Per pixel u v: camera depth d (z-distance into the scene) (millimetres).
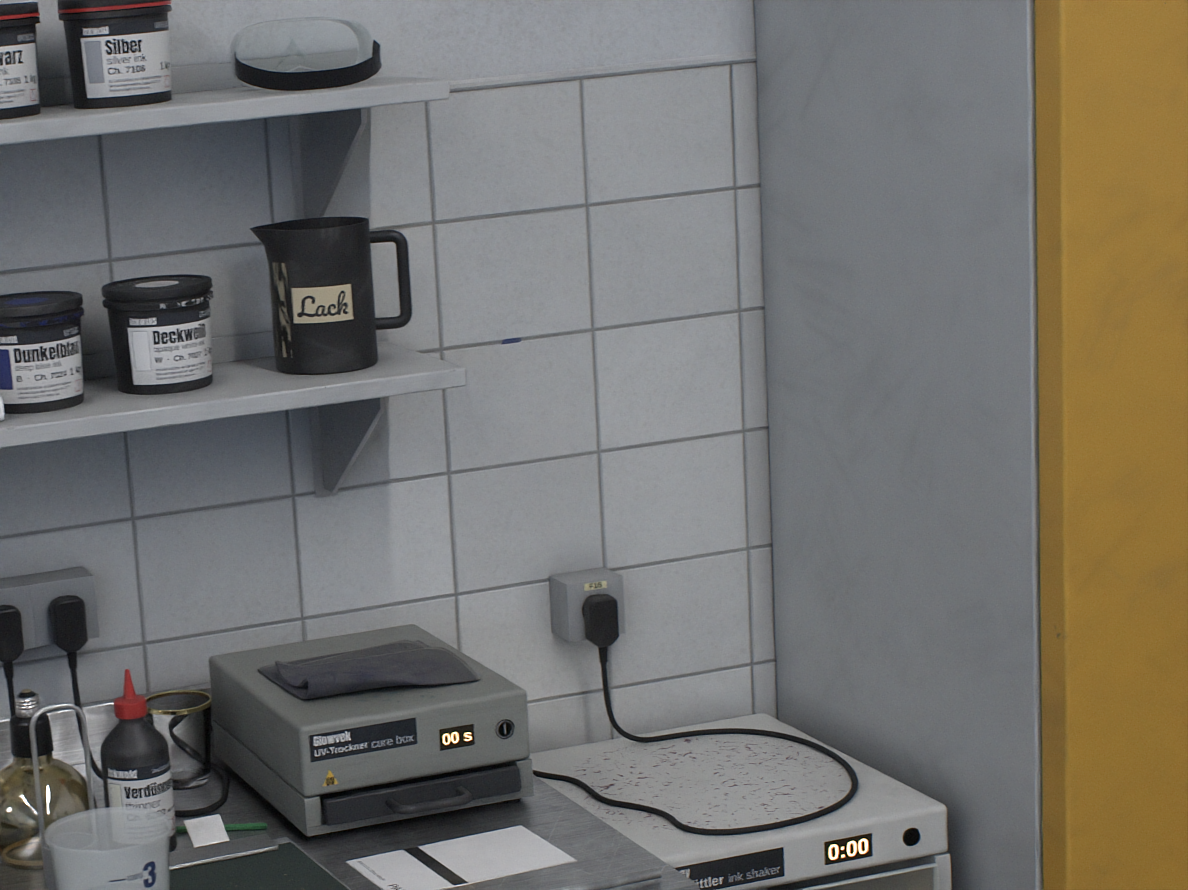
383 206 2996
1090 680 2674
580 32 3027
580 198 3066
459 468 3086
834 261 2984
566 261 3076
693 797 2944
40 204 2879
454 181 3016
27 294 2815
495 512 3111
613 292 3101
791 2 2995
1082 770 2692
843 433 3018
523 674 3162
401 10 2959
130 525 2980
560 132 3043
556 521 3137
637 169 3080
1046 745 2716
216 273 2953
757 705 3266
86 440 2945
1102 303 2593
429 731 2685
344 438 2941
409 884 2529
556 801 2735
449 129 3002
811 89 2979
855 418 2988
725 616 3229
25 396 2731
